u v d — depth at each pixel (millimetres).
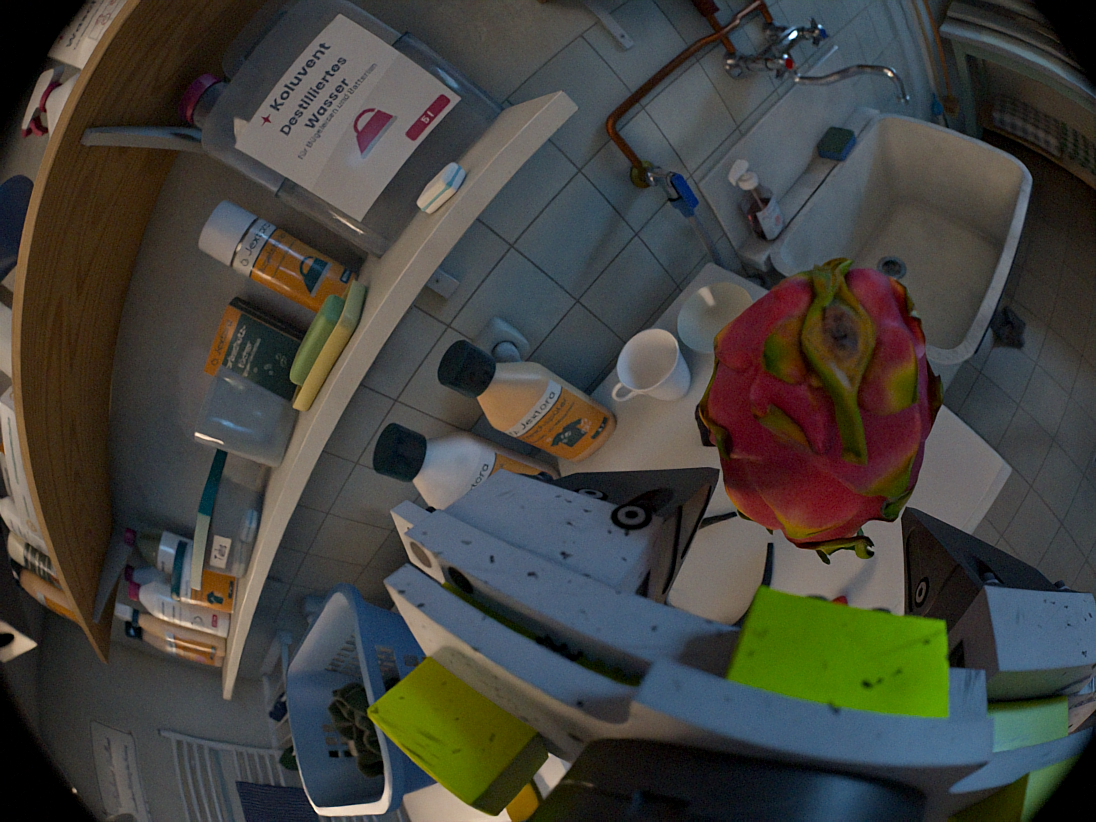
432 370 579
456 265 498
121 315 273
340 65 188
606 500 84
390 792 262
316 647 574
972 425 761
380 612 503
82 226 113
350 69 194
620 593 55
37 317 87
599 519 73
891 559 276
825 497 76
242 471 515
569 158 465
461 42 312
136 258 261
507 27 316
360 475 632
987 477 221
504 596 57
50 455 145
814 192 585
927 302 562
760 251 637
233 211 270
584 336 664
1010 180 279
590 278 599
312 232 385
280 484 296
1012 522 557
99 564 301
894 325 50
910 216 618
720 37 365
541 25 326
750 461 86
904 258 619
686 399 528
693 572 425
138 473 399
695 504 99
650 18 351
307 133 213
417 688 61
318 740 523
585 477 100
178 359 368
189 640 393
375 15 245
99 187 112
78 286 144
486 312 561
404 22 267
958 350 339
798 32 343
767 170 581
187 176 252
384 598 885
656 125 473
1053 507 434
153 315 315
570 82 393
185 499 478
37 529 121
